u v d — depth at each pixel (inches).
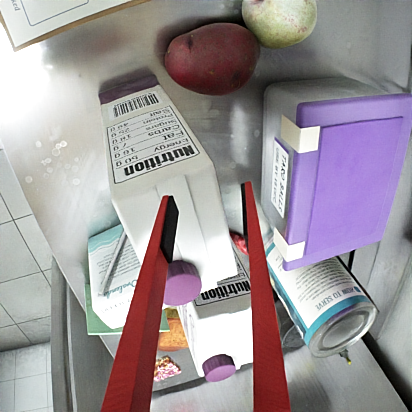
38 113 12.82
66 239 16.50
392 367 27.27
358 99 11.88
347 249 16.51
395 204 21.54
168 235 5.95
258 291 4.51
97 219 16.40
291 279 18.17
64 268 17.44
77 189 15.22
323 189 13.55
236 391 27.24
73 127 13.62
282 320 22.02
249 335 11.58
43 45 11.42
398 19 14.60
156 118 9.80
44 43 11.39
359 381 25.83
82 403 27.46
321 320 15.74
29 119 12.83
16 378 62.06
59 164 14.31
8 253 54.39
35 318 64.43
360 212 15.06
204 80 11.64
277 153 14.80
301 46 14.33
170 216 6.23
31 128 13.06
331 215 14.55
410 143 18.53
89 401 27.61
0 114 12.29
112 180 7.75
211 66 11.21
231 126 15.70
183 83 12.02
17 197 49.53
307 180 13.20
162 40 12.70
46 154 13.88
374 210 15.32
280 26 10.97
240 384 27.71
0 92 11.82
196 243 8.40
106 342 21.76
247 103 15.26
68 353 32.33
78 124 13.61
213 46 10.93
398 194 20.97
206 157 7.62
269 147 15.65
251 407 25.88
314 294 16.72
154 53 12.91
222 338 11.20
